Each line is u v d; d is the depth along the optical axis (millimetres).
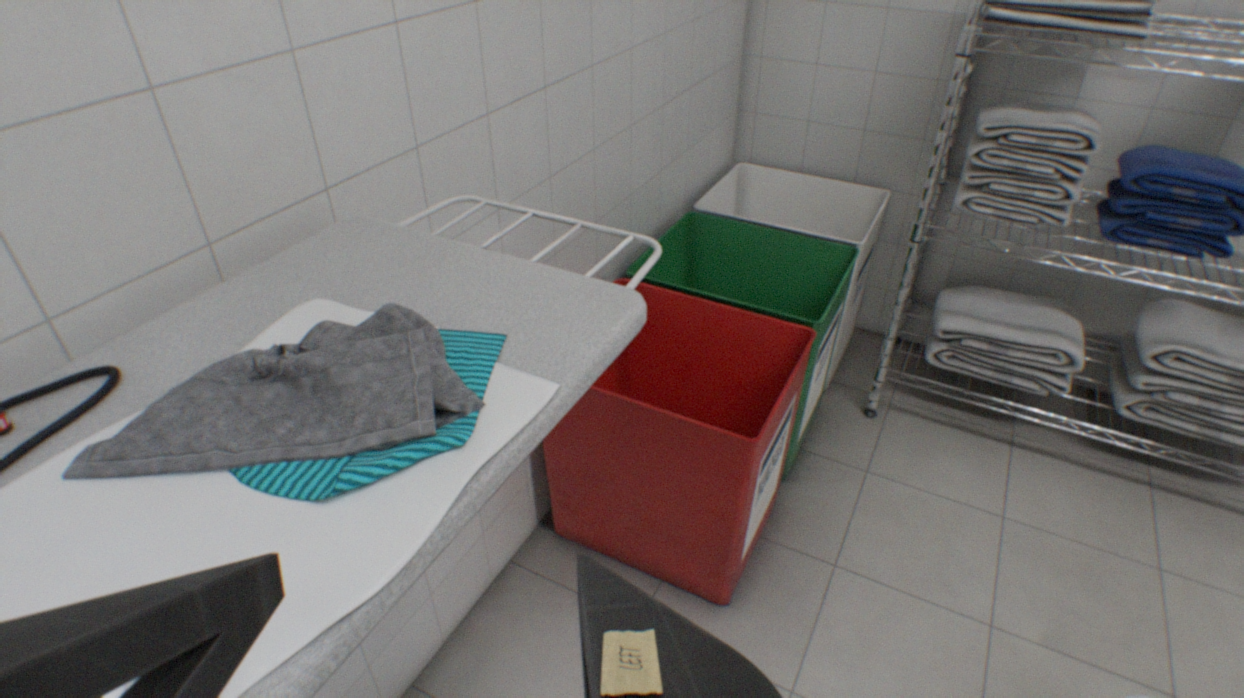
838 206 1965
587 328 606
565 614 1364
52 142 545
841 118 1871
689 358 1518
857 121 1856
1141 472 1675
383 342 512
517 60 1039
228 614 122
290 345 523
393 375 501
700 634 93
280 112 716
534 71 1084
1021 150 1447
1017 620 1354
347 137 800
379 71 815
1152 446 1746
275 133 717
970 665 1280
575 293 652
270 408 496
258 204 722
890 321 1671
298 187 760
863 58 1770
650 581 1426
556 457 1366
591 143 1301
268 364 504
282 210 750
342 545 418
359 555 412
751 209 2092
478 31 946
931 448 1739
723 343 1456
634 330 630
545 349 581
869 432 1786
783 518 1559
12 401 516
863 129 1859
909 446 1745
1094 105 1594
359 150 821
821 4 1751
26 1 506
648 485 1280
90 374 545
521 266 693
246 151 694
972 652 1301
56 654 88
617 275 1563
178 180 642
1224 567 1454
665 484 1256
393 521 432
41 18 517
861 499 1605
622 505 1350
